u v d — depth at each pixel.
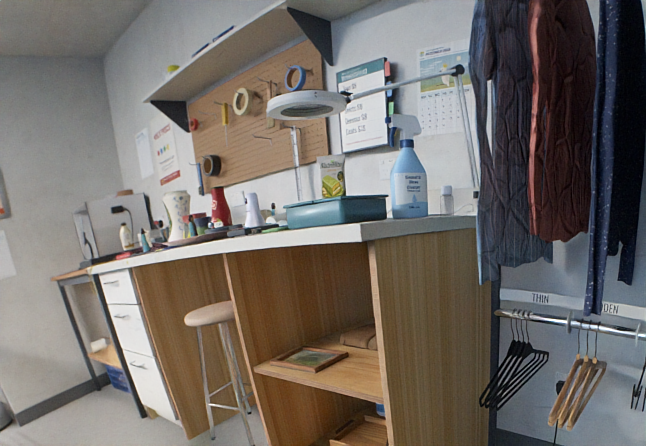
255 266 1.083
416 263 0.873
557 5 0.525
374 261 0.761
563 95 0.646
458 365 1.182
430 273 0.932
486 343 1.312
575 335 1.261
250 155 1.507
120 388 2.434
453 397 1.208
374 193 1.353
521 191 0.825
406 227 0.776
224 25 1.216
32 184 1.679
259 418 1.958
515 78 0.665
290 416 1.381
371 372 1.091
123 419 2.037
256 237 0.811
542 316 0.979
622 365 1.226
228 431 1.856
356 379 1.053
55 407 2.242
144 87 1.633
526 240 0.927
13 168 1.543
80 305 2.229
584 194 0.900
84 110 1.750
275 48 1.190
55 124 1.641
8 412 2.112
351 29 1.035
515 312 1.011
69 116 1.690
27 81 1.385
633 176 0.820
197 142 1.622
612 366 1.246
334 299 1.406
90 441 1.828
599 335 1.219
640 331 0.872
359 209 0.751
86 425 2.000
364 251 1.460
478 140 0.614
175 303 1.547
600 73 0.476
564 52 0.603
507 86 0.643
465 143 1.023
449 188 0.953
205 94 1.441
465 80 0.989
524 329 1.344
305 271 1.252
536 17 0.461
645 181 0.921
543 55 0.510
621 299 1.126
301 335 1.323
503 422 1.581
